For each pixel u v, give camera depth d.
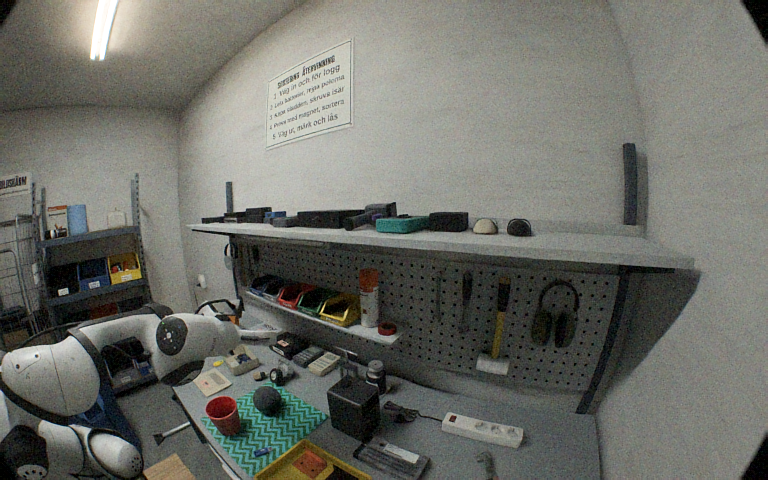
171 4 0.658
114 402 0.813
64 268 1.098
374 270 0.840
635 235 0.457
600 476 0.320
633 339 0.458
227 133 1.446
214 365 0.896
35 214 0.689
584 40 0.452
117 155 1.532
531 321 0.649
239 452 0.502
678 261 0.236
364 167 0.919
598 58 0.445
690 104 0.191
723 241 0.151
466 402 0.745
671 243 0.331
